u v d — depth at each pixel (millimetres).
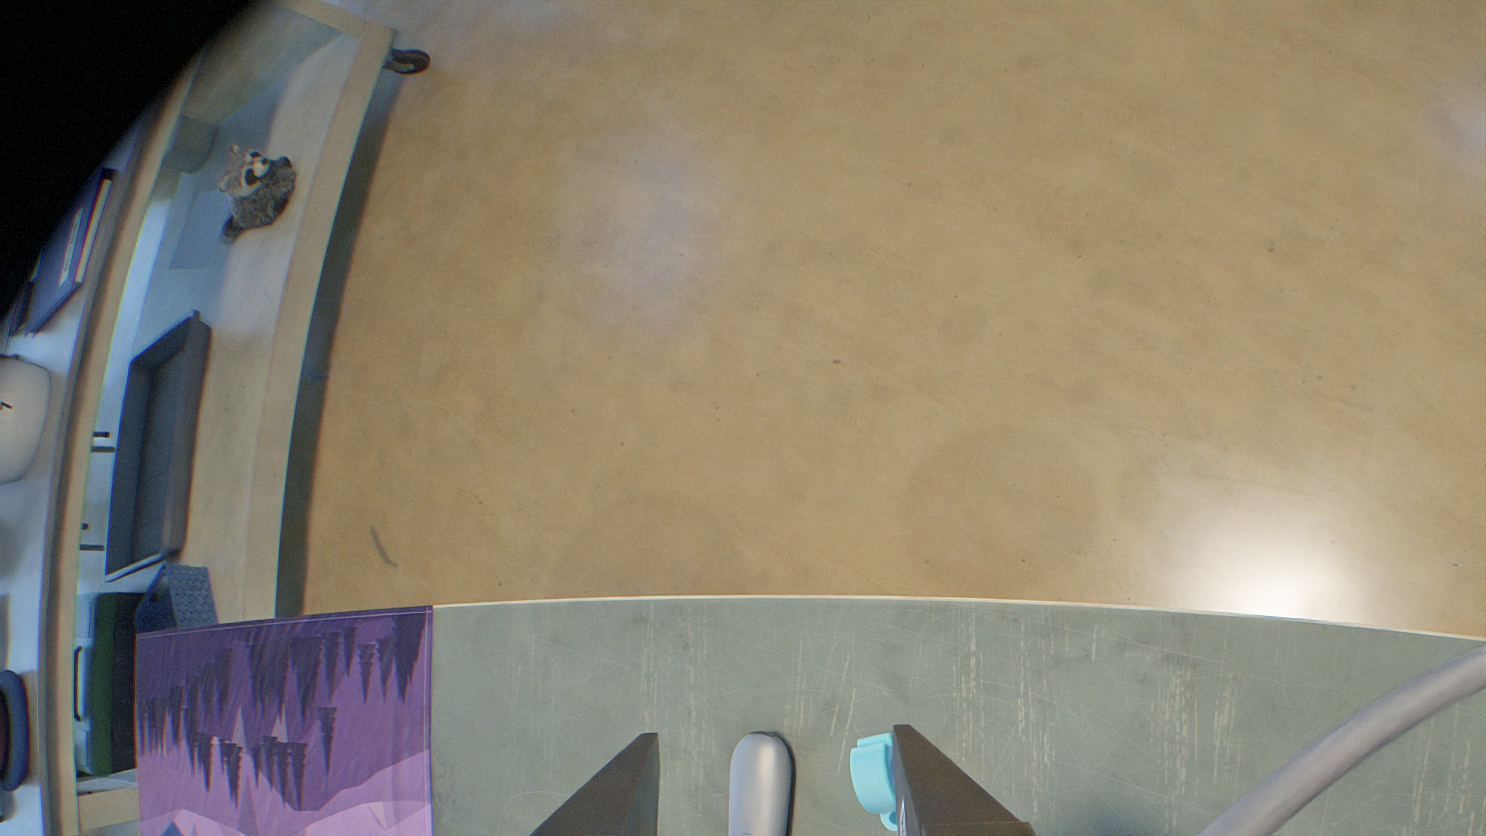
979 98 1230
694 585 1466
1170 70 1152
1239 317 1203
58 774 1111
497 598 1574
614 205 1408
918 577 1374
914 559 1372
